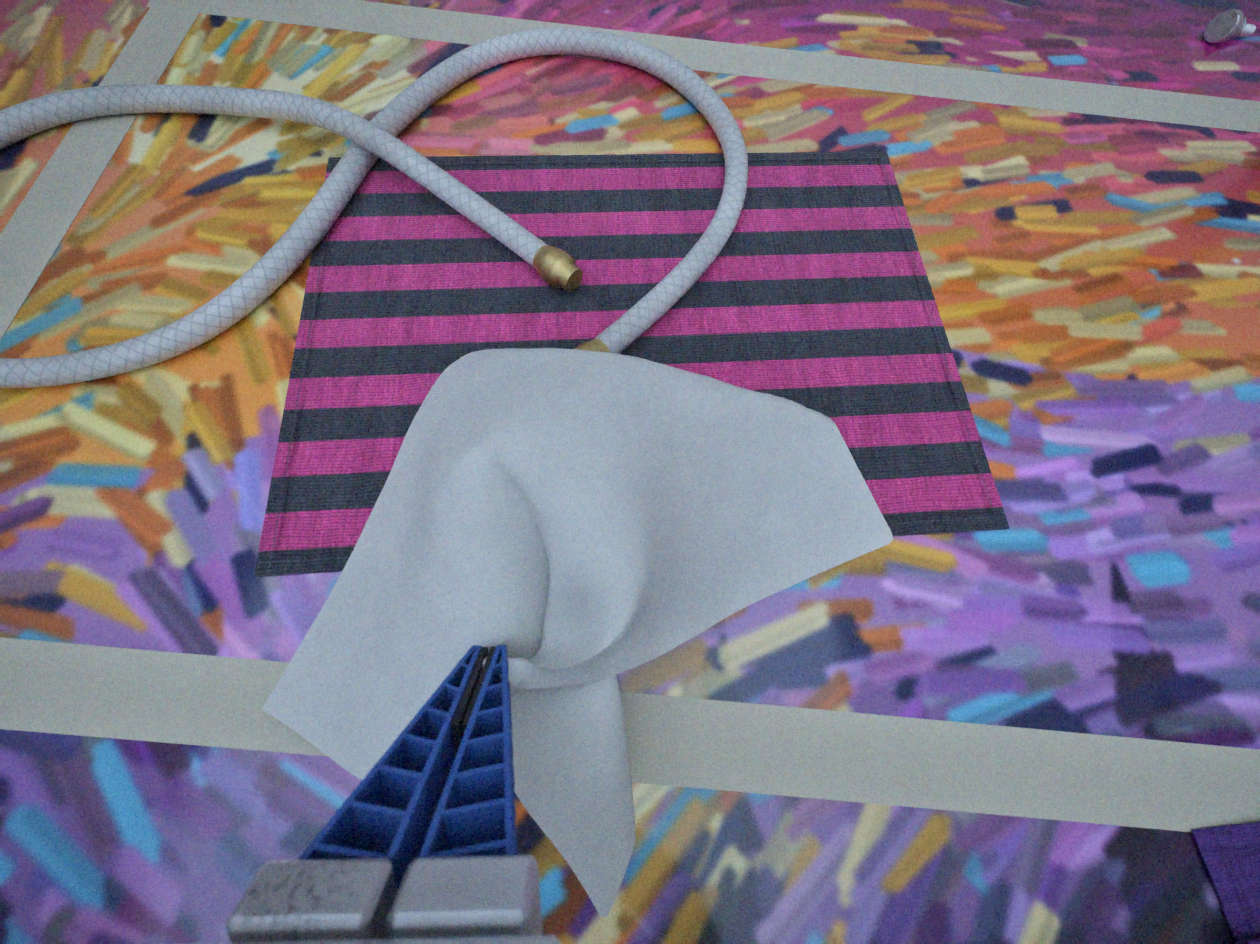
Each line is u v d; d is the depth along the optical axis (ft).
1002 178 1.088
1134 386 0.923
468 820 0.367
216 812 0.645
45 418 0.812
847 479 0.815
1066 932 0.642
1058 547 0.813
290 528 0.763
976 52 1.229
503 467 0.561
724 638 0.743
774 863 0.652
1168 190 1.097
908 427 0.867
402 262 0.937
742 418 0.737
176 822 0.639
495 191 1.005
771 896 0.640
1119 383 0.924
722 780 0.681
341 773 0.665
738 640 0.743
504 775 0.391
